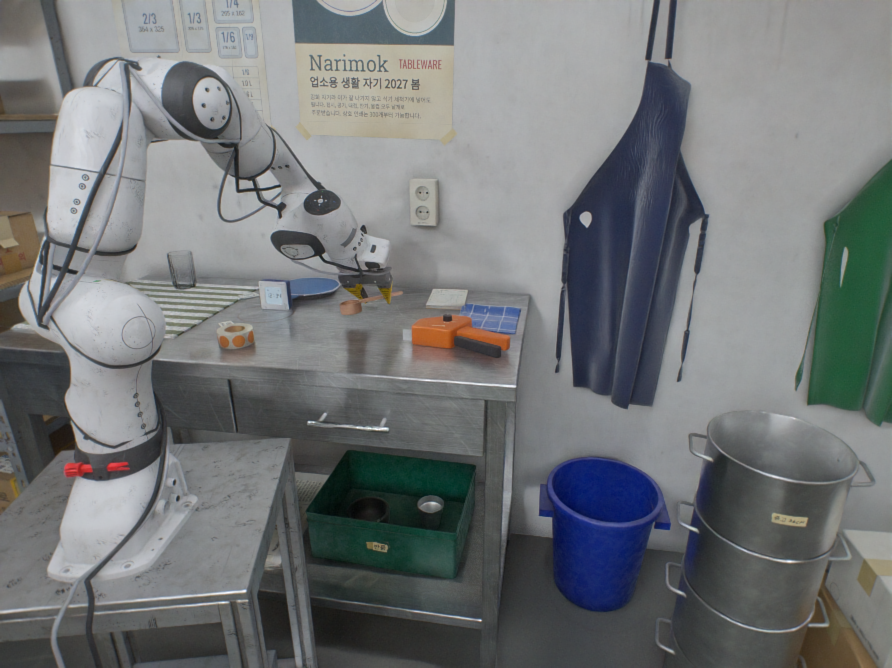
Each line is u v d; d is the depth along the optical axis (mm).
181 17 1499
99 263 800
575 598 1628
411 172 1546
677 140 1294
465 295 1561
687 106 1303
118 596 751
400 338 1286
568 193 1498
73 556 787
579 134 1442
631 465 1707
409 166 1541
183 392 1214
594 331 1610
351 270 1205
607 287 1527
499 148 1486
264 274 1729
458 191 1544
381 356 1191
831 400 1560
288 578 1195
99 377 758
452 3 1383
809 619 1164
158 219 1721
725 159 1408
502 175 1510
